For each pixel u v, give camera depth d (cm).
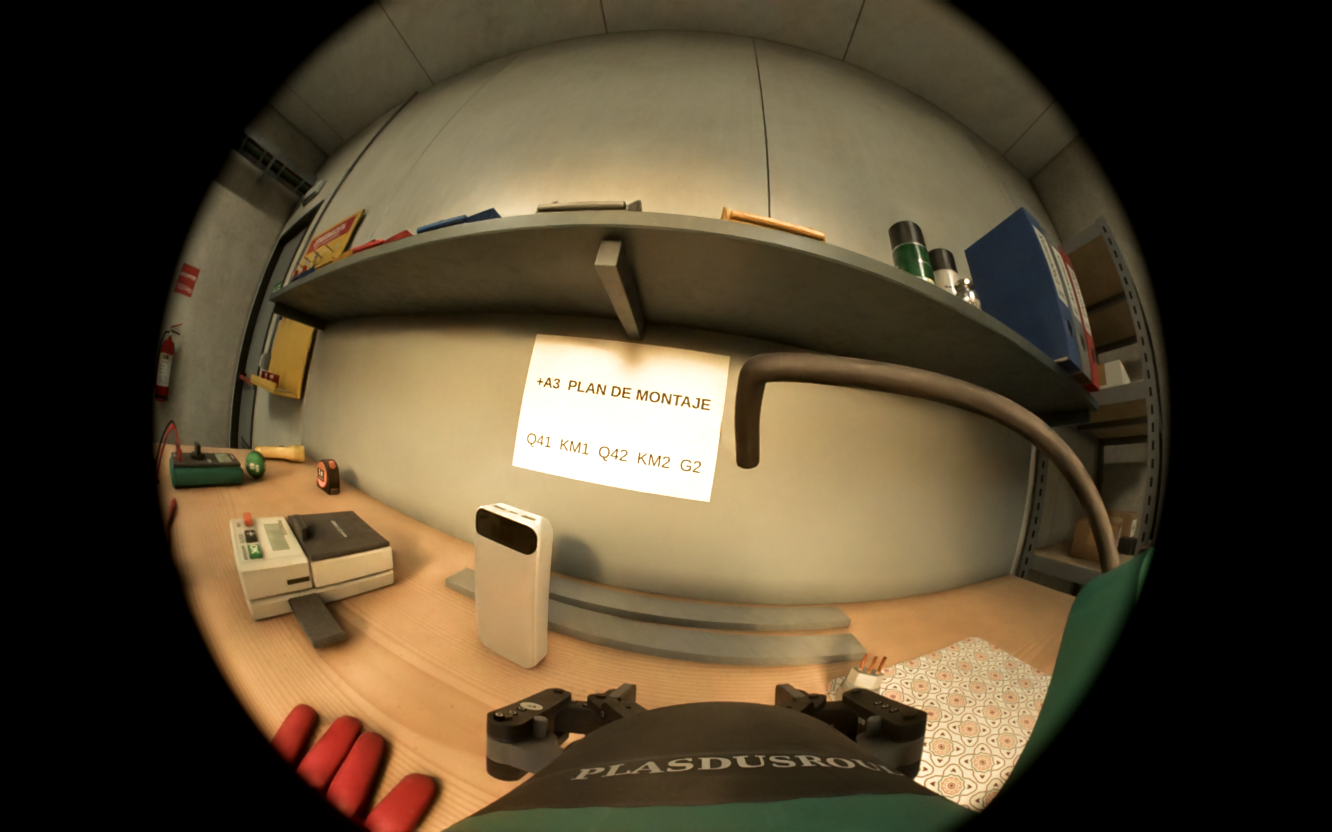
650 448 42.9
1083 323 15.5
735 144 50.9
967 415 40.3
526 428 44.1
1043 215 45.3
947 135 50.5
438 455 44.7
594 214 22.7
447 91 66.1
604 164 51.8
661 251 25.8
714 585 40.8
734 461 42.2
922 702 13.2
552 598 33.6
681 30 61.3
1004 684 8.8
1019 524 36.6
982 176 48.2
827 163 49.6
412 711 9.7
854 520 40.4
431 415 45.4
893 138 50.3
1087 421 19.1
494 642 20.7
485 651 20.3
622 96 54.8
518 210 51.8
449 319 46.8
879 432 41.3
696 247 24.3
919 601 35.5
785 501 41.3
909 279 20.9
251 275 59.8
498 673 18.1
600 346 44.6
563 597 33.6
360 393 47.1
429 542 37.9
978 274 35.0
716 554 41.2
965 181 48.1
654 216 22.4
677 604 36.6
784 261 23.6
